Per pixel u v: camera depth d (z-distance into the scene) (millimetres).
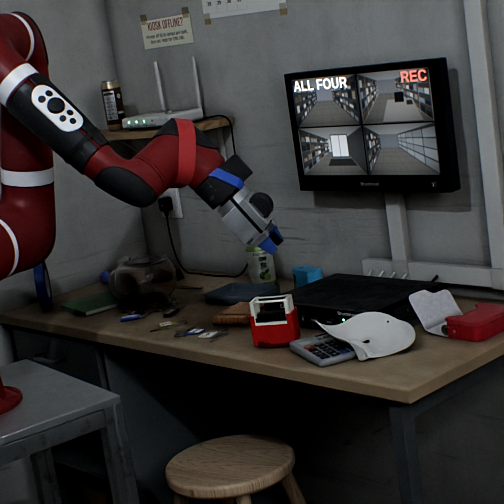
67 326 2601
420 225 2392
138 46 2968
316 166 2475
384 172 2329
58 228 2971
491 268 2250
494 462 2407
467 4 2133
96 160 1917
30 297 2922
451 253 2348
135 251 3151
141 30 2941
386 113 2284
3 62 1935
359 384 1903
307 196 2630
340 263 2605
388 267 2463
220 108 2784
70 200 2992
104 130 2966
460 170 2274
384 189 2342
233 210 1989
